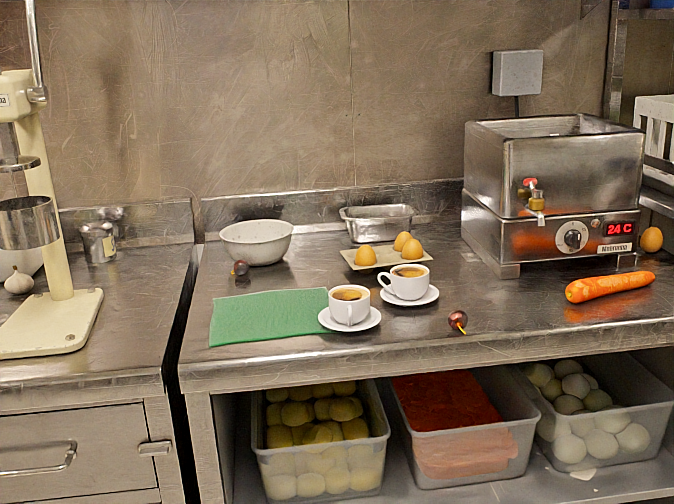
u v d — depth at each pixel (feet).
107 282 4.455
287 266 4.579
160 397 3.449
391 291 3.947
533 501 4.071
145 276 4.527
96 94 4.841
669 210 4.560
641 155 4.003
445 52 5.043
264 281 4.337
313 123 5.105
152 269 4.649
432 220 5.382
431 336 3.493
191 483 3.964
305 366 3.396
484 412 4.698
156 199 5.160
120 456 3.542
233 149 5.103
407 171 5.327
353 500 4.163
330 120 5.113
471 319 3.661
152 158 5.049
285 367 3.384
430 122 5.214
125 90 4.857
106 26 4.694
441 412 4.751
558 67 5.186
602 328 3.536
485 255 4.416
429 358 3.468
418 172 5.341
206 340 3.575
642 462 4.360
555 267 4.325
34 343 3.515
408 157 5.289
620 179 4.036
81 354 3.487
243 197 5.164
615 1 4.990
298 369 3.397
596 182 4.024
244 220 5.227
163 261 4.795
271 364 3.368
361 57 4.982
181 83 4.891
